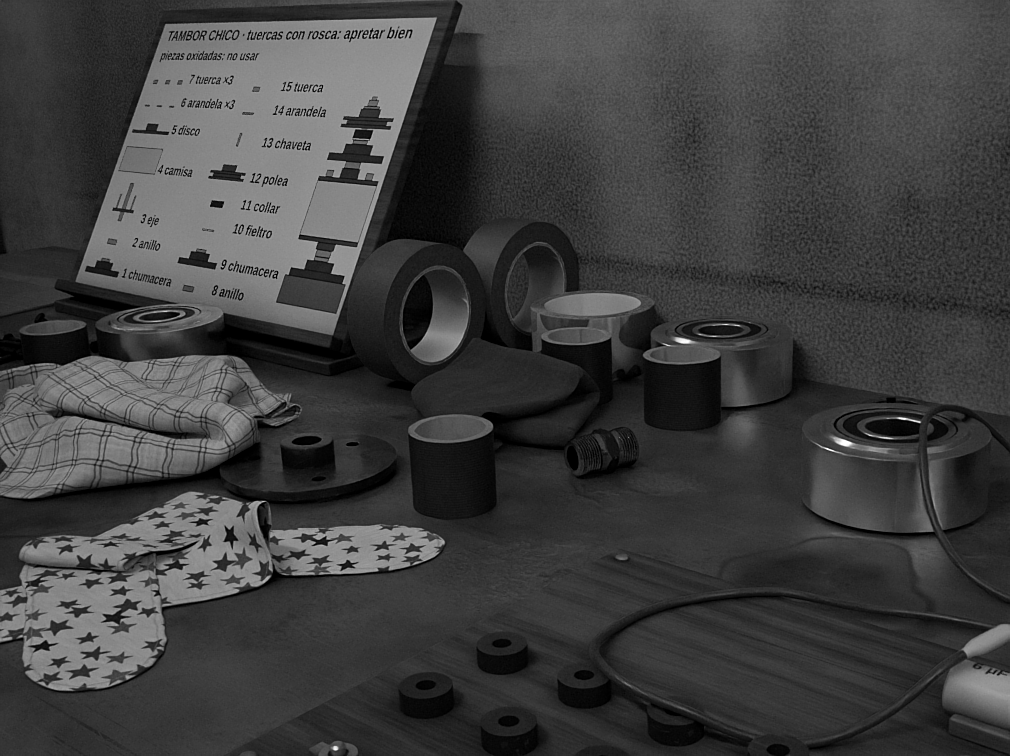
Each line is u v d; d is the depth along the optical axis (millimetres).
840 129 1021
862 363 1057
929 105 970
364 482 892
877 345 1044
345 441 966
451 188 1313
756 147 1074
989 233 963
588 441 897
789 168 1058
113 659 680
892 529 786
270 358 1216
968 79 946
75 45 1698
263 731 612
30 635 708
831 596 717
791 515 825
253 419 931
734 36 1063
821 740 560
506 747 564
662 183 1143
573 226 1221
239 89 1367
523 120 1230
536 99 1214
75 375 1031
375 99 1232
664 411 986
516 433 964
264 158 1310
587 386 1020
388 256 1092
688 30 1090
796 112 1042
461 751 572
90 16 1660
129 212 1428
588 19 1154
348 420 1046
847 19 996
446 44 1204
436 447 831
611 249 1198
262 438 1013
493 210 1283
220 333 1195
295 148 1284
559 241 1202
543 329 1124
